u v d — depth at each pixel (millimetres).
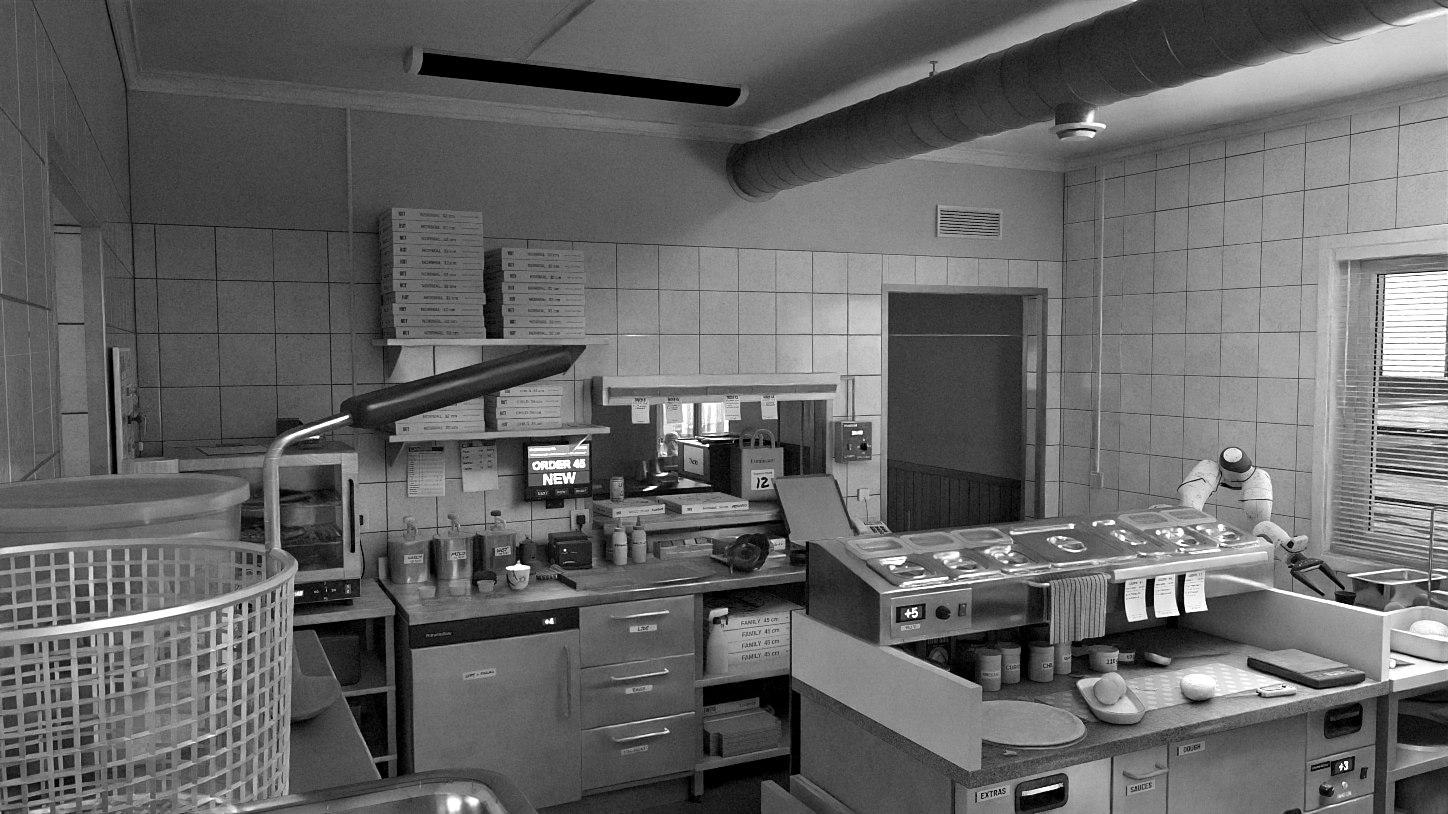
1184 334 5229
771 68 3951
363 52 3720
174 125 4023
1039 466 5947
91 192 2252
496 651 3932
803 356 5252
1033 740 2604
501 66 3772
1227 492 5039
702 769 4378
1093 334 5755
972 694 2425
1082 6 3238
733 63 3879
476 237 4173
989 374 6517
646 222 4863
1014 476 6346
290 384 4244
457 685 3876
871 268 5396
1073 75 3112
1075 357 5875
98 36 2669
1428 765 3231
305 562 3998
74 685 363
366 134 4321
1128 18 2923
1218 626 3555
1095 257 5725
